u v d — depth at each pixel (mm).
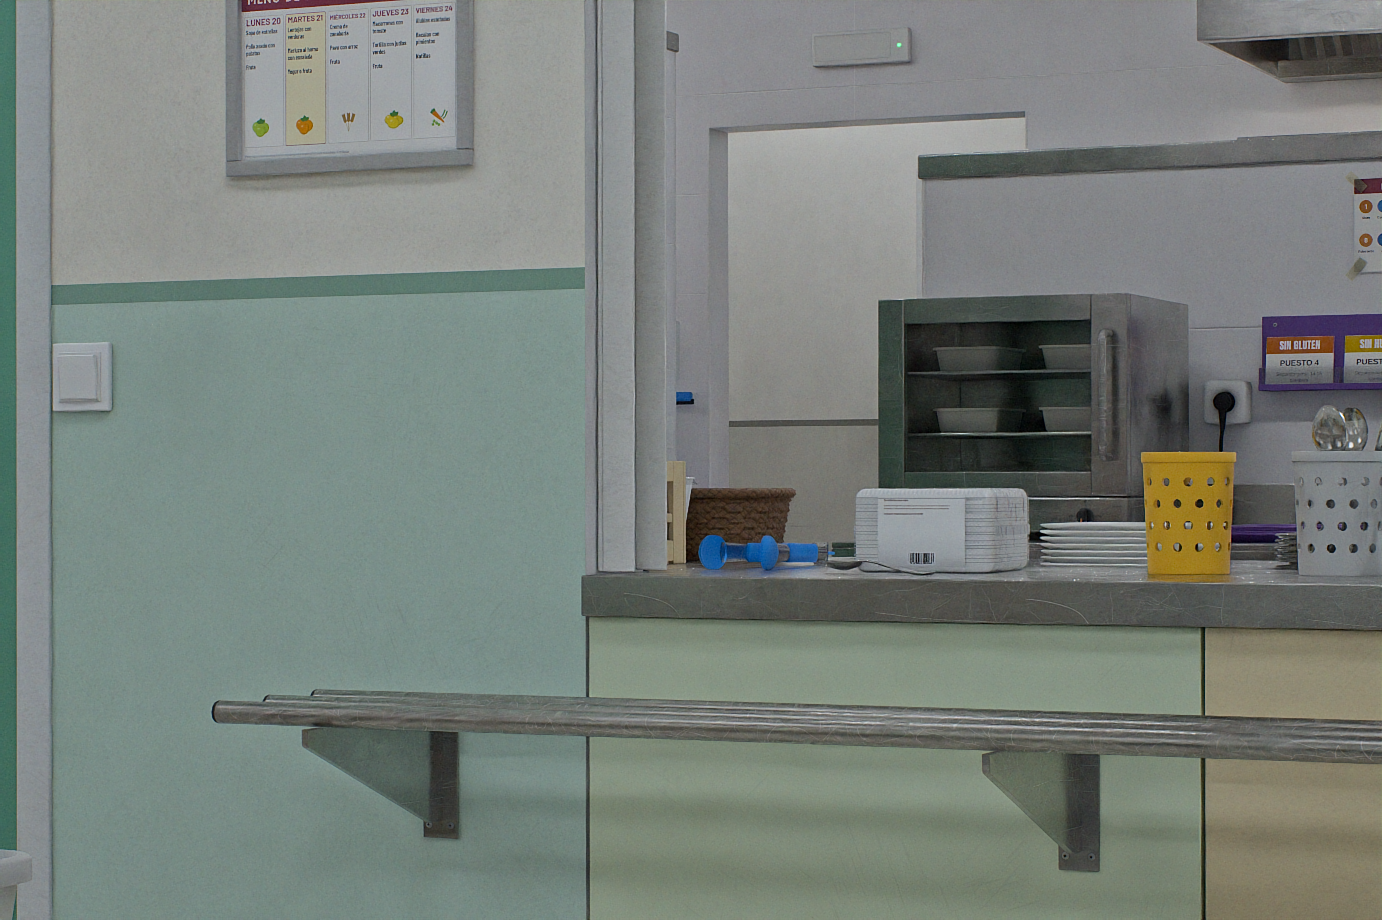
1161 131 9310
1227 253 5807
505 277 3518
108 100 3740
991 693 3278
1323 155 5726
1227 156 5799
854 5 9716
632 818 3449
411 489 3568
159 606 3708
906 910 3316
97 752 3744
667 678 3432
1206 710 3183
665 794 3433
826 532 11742
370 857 3588
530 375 3505
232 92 3652
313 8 3616
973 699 3286
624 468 3484
